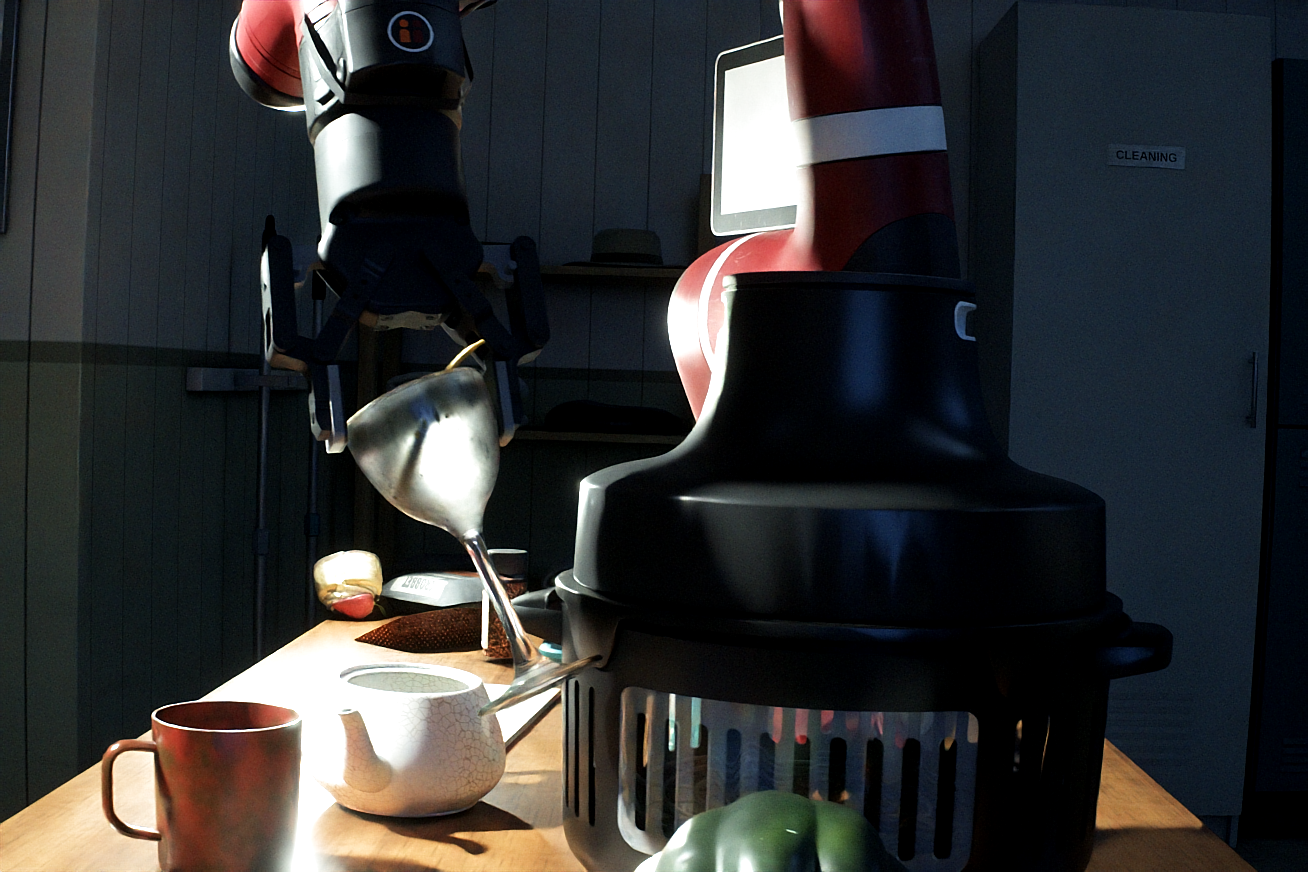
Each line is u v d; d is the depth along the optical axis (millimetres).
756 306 815
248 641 3142
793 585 726
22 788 2238
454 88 801
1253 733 3613
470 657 1608
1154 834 997
